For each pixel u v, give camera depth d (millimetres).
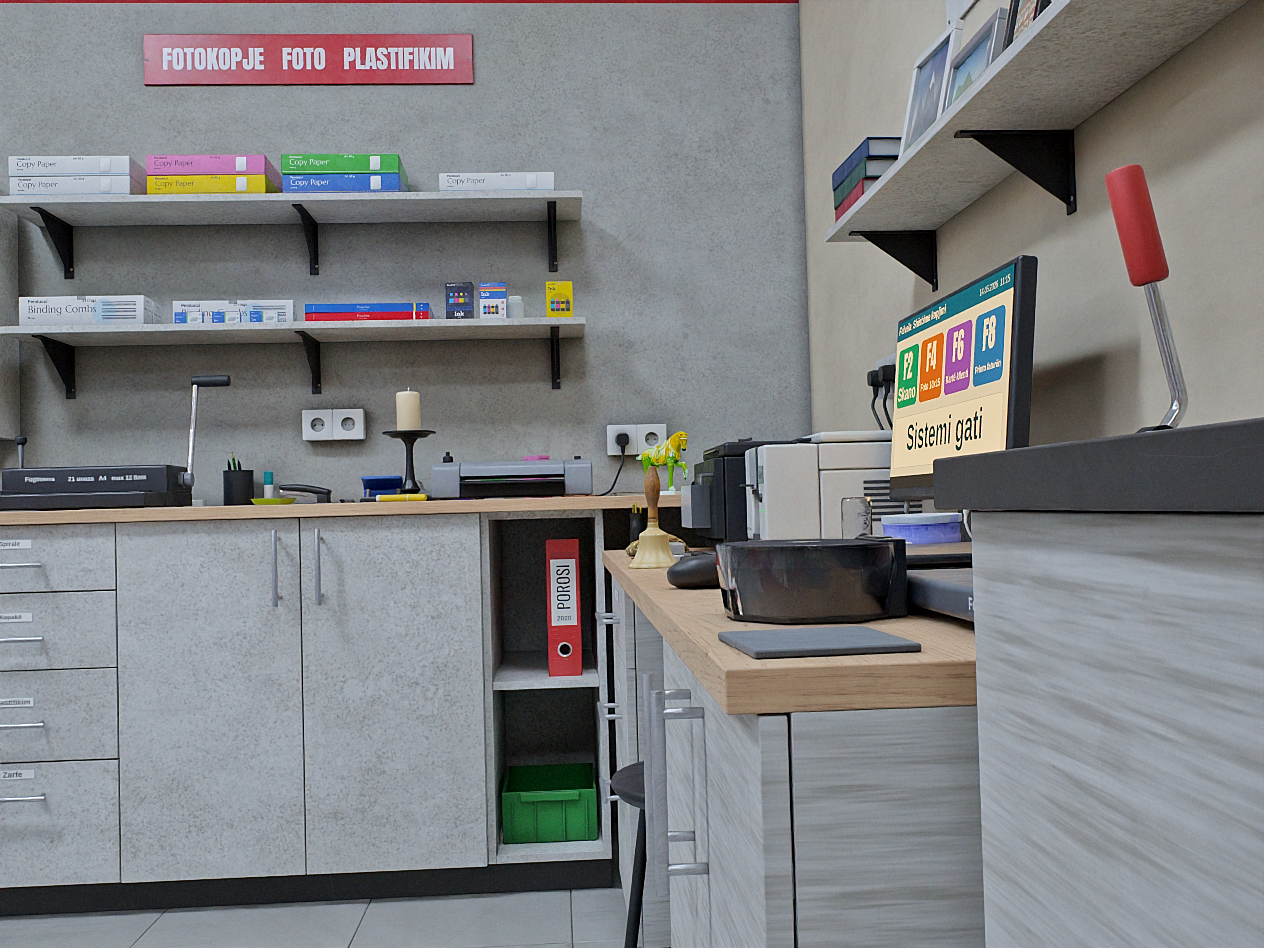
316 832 2505
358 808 2511
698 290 3198
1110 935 475
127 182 2882
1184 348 1306
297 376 3123
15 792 2468
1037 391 1705
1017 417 1388
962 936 680
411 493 2850
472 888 2586
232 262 3121
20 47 3102
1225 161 1218
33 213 2958
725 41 3222
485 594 2561
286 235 3132
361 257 3143
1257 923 373
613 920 2400
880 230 2127
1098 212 1502
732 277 3205
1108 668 471
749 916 729
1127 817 458
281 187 3089
